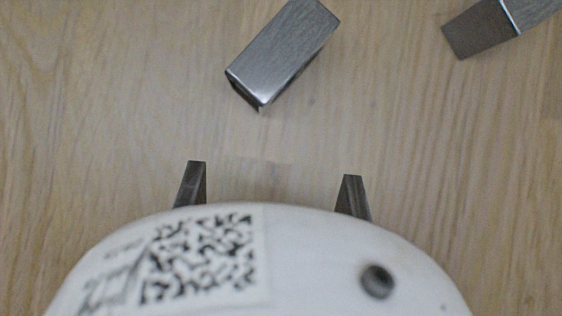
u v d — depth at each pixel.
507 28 0.153
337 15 0.193
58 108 0.188
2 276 0.189
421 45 0.195
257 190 0.193
